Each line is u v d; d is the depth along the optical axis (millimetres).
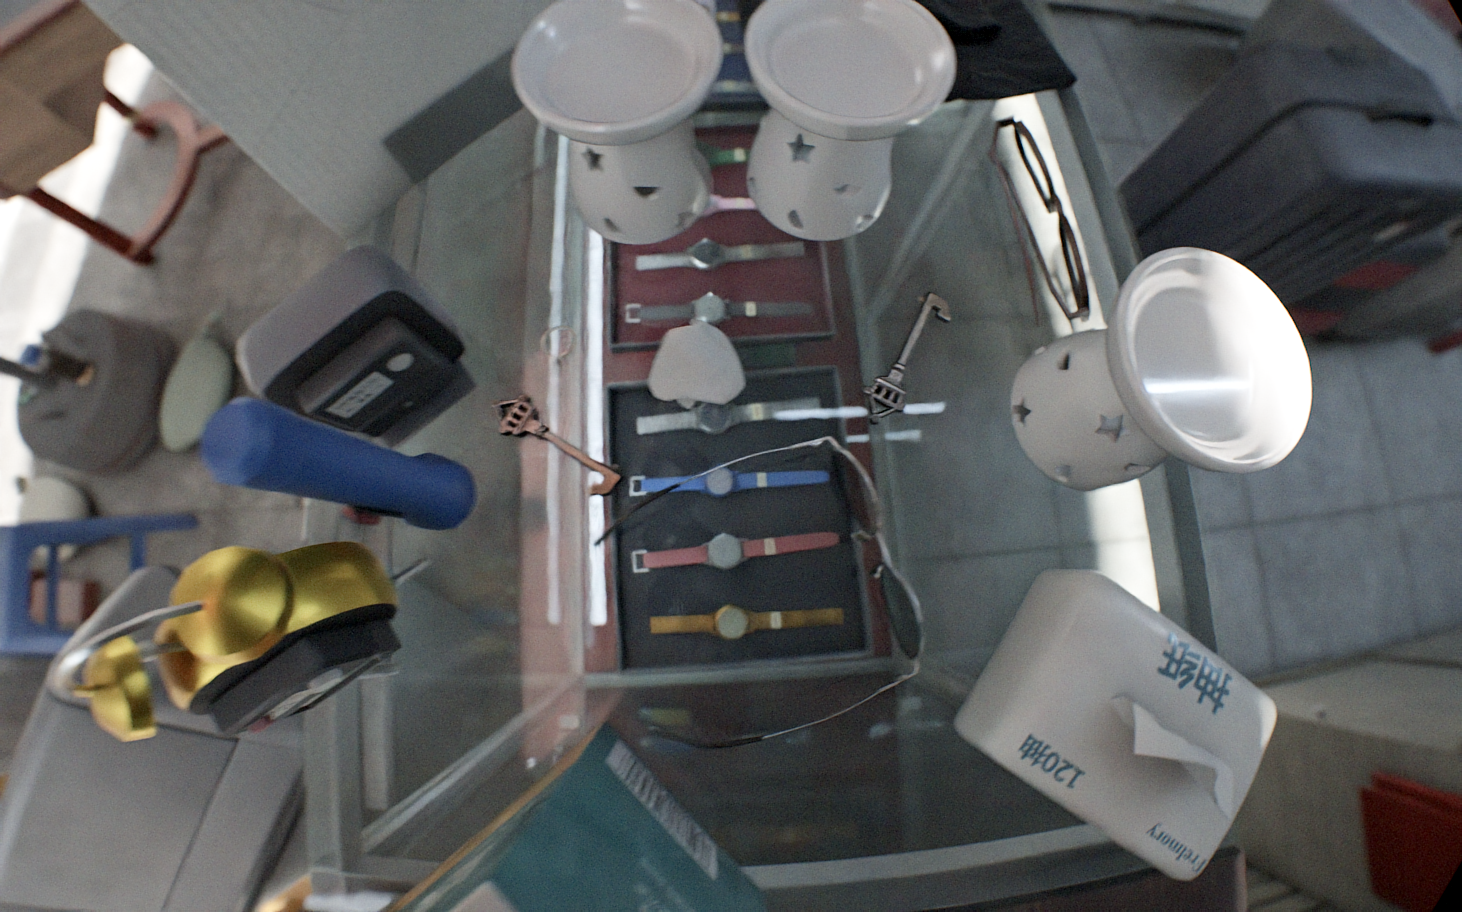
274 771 528
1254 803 867
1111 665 208
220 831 493
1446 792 519
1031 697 213
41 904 372
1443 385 1256
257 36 202
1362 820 615
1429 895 490
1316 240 725
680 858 207
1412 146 588
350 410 249
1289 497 1206
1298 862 749
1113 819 195
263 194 1510
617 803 205
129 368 1224
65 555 1224
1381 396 1256
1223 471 181
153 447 1334
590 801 189
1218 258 199
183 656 165
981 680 253
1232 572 1172
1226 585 1166
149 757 441
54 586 1089
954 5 351
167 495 1301
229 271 1451
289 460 159
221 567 157
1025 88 341
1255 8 1484
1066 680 209
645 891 168
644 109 238
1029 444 276
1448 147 589
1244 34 1457
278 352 217
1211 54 1548
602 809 192
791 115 226
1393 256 889
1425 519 1170
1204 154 789
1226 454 185
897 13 237
